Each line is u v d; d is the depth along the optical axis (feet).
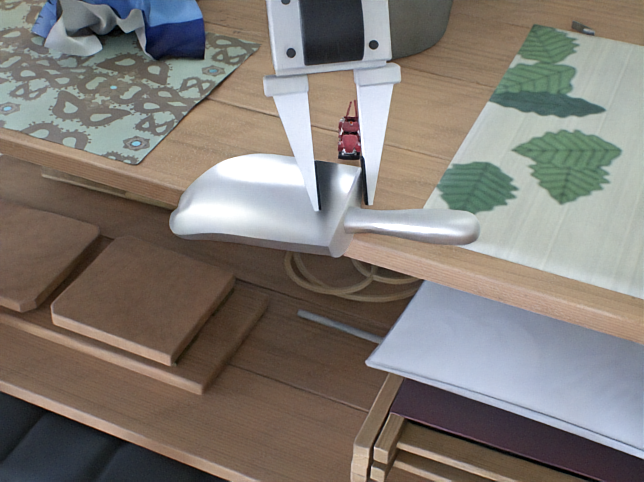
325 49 1.885
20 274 3.833
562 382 2.966
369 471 3.235
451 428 3.146
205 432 3.417
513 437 3.117
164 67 3.058
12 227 4.077
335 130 2.804
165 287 3.794
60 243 3.984
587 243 2.400
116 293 3.756
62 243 3.984
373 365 3.144
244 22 3.325
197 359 3.612
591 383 2.948
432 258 2.358
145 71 3.039
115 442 4.346
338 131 2.801
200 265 3.903
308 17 1.852
